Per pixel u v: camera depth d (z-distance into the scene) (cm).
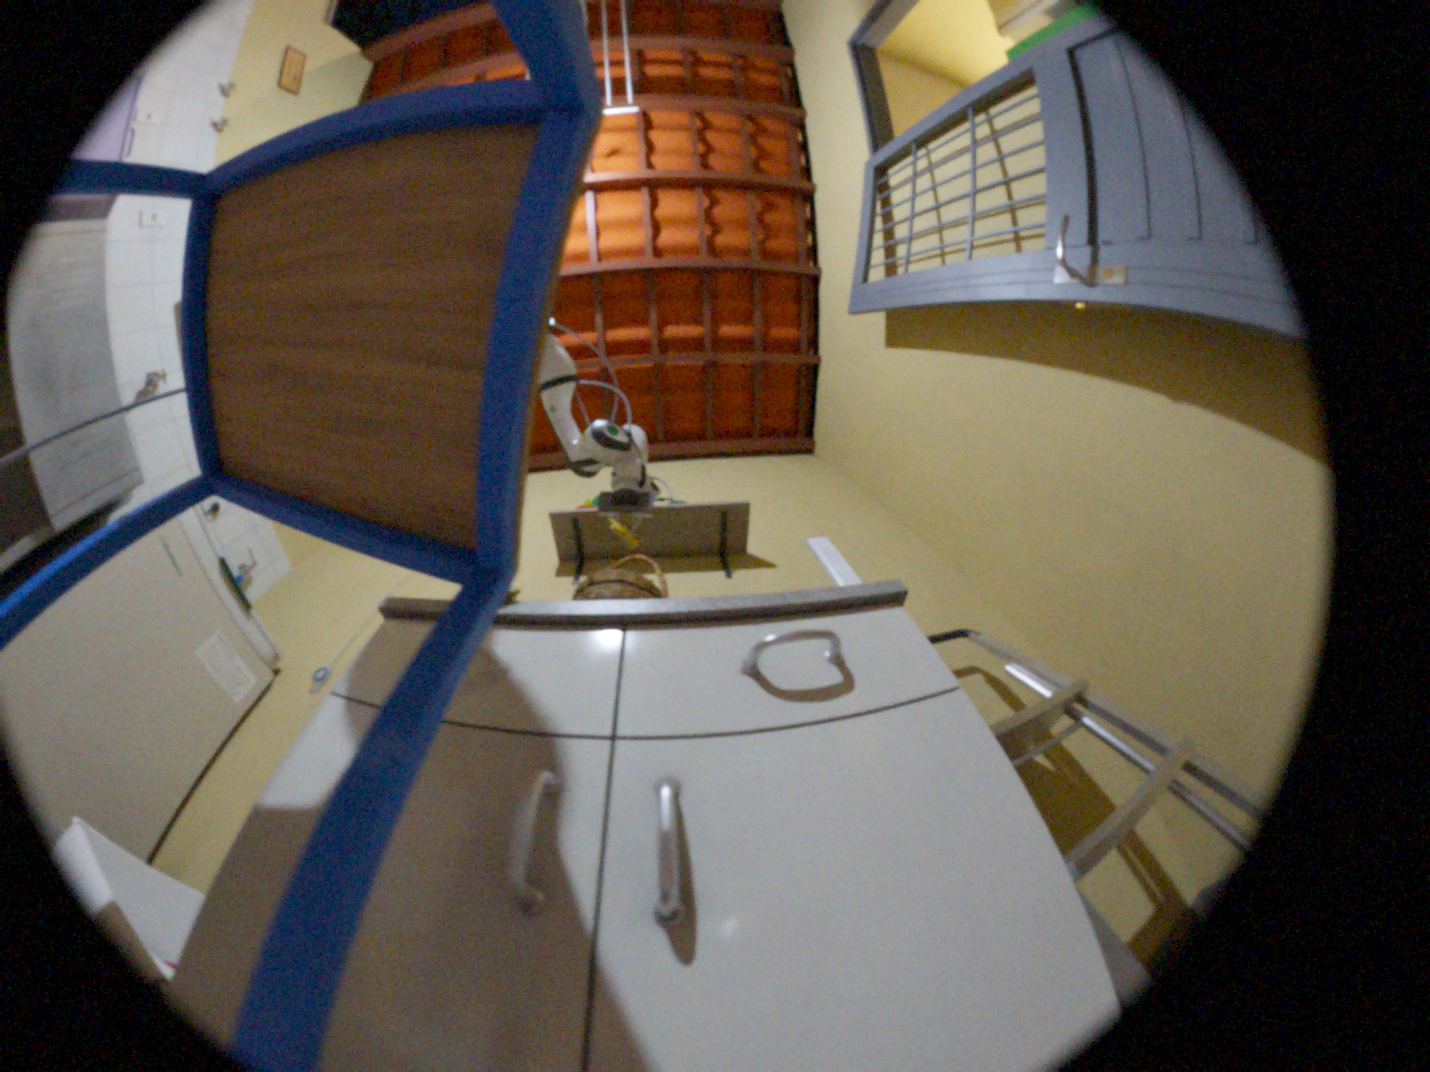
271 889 8.4
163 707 26.7
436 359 20.5
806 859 16.0
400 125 10.7
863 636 34.4
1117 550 36.8
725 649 35.5
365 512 26.2
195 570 44.1
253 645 59.5
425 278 17.7
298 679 68.0
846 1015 5.6
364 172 13.0
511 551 26.8
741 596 40.9
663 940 12.2
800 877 14.9
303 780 18.4
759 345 199.4
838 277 151.7
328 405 21.5
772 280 182.2
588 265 164.6
